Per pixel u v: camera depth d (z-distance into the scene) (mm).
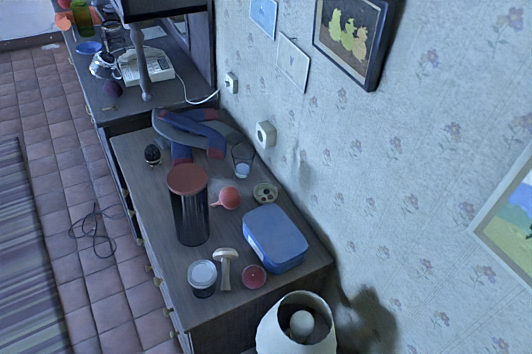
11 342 1705
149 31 1834
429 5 577
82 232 2121
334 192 992
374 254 914
